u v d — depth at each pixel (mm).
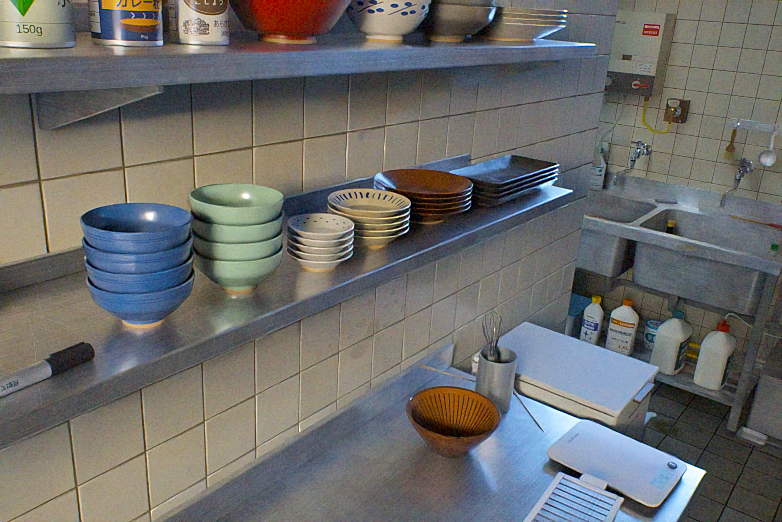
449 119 1396
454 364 1697
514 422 1442
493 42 1082
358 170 1208
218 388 1074
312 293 804
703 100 3253
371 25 892
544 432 1415
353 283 855
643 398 1535
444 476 1264
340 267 887
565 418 1468
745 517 2490
